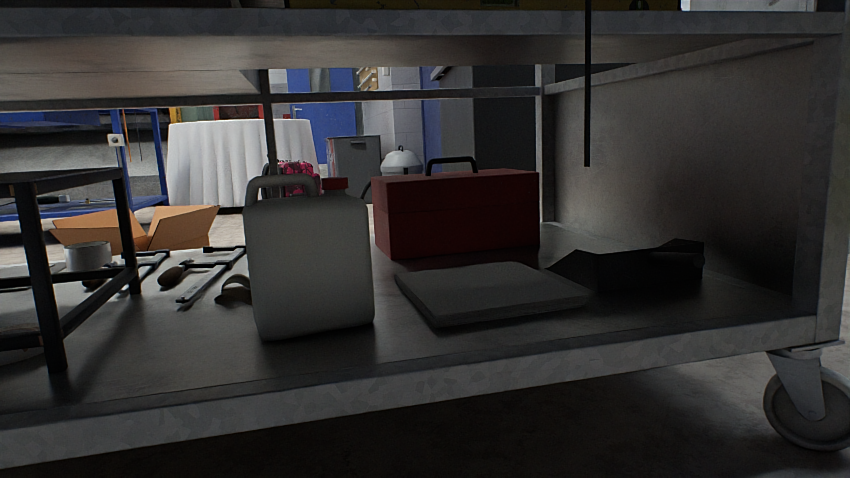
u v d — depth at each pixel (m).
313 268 0.841
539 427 1.021
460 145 2.551
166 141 5.887
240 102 1.577
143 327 0.942
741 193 1.039
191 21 0.584
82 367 0.778
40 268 0.736
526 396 1.143
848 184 0.823
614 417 1.044
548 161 1.817
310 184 0.874
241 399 0.669
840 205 0.827
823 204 0.828
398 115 4.558
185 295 1.081
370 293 0.888
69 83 1.133
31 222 0.724
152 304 1.080
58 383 0.727
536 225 1.463
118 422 0.640
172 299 1.109
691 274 1.073
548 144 1.807
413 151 4.641
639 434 0.982
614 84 1.428
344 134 7.839
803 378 0.889
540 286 1.002
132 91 1.339
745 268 1.046
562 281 1.109
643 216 1.354
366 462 0.935
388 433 1.024
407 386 0.716
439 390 0.728
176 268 1.267
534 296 0.942
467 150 2.353
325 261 0.846
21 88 1.179
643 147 1.329
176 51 0.820
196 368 0.756
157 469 0.943
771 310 0.883
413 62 1.057
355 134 7.847
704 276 1.097
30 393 0.701
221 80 1.201
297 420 0.690
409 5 0.739
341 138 4.558
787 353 0.879
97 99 1.493
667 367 1.250
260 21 0.599
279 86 8.127
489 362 0.738
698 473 0.864
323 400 0.693
